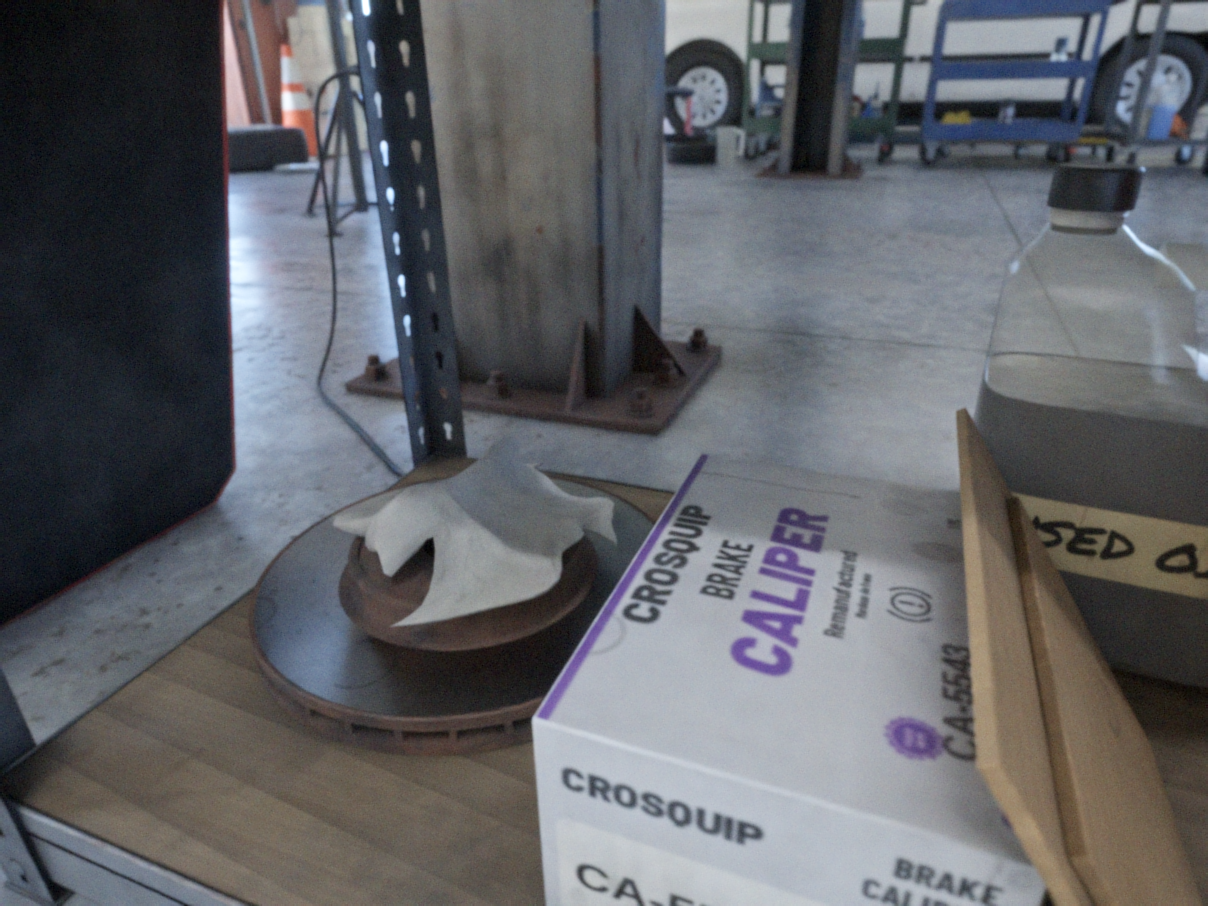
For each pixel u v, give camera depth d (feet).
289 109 16.703
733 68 19.493
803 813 0.816
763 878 0.880
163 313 2.241
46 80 1.708
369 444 3.219
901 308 5.088
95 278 1.999
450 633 1.560
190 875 1.200
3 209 1.726
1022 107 17.665
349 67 3.532
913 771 0.836
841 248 6.991
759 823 0.846
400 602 1.557
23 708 1.870
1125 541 1.452
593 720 0.910
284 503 2.788
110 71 1.832
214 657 1.664
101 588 2.322
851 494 1.403
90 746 1.441
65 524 2.202
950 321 4.792
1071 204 1.375
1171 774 1.346
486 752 1.414
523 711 1.397
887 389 3.740
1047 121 14.124
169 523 2.590
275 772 1.379
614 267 3.413
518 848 1.234
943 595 1.122
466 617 1.546
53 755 1.423
